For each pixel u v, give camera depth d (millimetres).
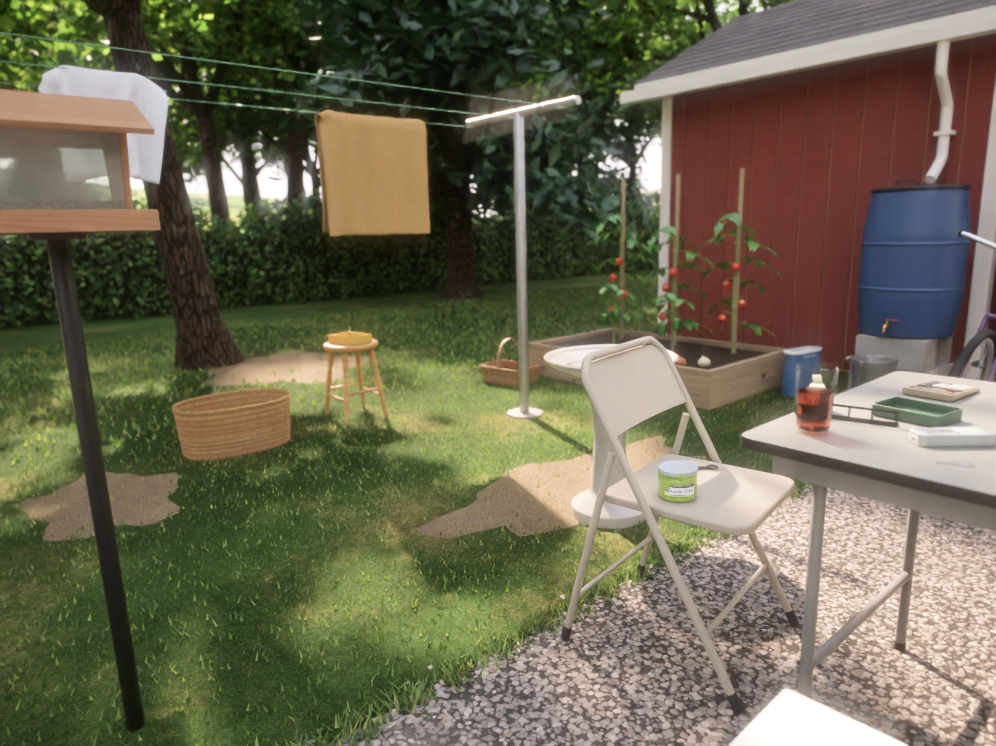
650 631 1872
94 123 1239
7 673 1769
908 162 4462
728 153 5411
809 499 2726
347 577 2213
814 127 4878
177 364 5861
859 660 1723
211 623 1971
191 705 1628
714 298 5710
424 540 2462
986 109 4103
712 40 6078
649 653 1776
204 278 5755
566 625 1830
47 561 2383
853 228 4788
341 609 2025
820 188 4913
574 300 10167
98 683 1719
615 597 2041
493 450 3413
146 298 9725
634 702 1595
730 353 4748
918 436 1182
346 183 3512
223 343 5888
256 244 10796
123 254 9546
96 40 6967
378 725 1544
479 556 2329
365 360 5966
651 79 5667
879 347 4197
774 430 1297
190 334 5763
